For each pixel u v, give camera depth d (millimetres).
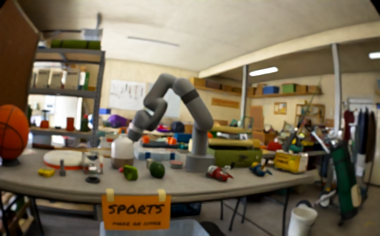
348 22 1893
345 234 1273
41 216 1309
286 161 1067
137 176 745
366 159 1974
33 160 727
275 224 1771
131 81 6320
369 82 3298
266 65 5284
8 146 518
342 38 2170
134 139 988
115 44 4600
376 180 2544
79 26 3305
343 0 1470
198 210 2016
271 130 6228
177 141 2102
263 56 4088
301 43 3048
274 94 6373
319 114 4717
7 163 544
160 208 653
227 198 780
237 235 1593
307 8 2044
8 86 791
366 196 2042
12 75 820
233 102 7847
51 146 1000
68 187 550
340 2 1547
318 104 4724
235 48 4379
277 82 6766
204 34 3797
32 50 1056
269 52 3901
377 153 2631
